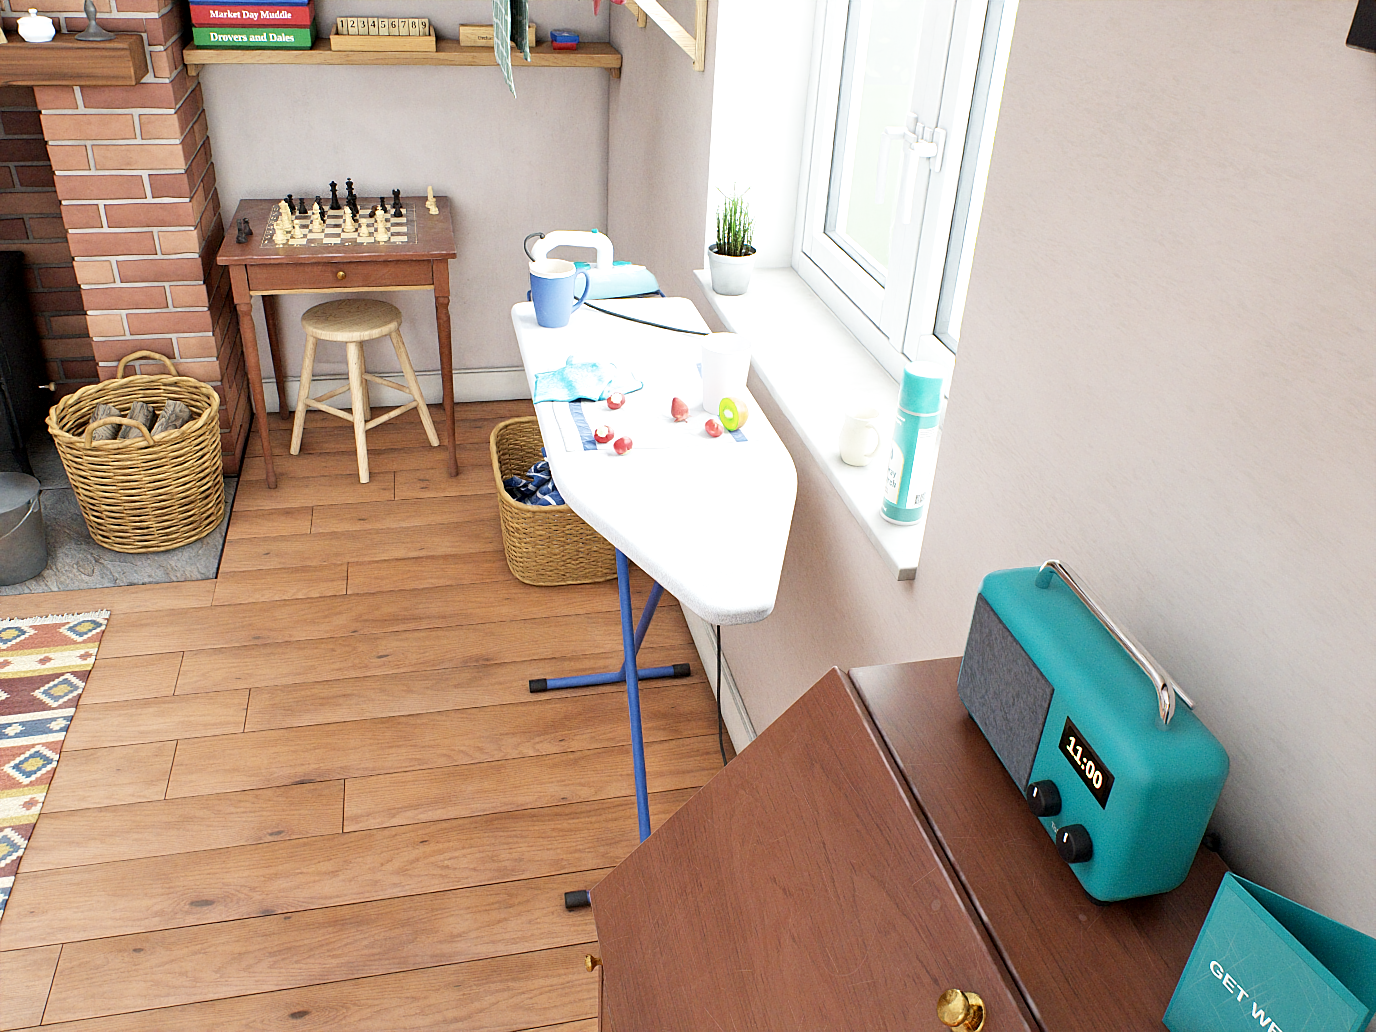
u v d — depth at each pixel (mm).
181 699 2509
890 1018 822
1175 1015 750
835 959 886
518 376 3891
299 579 2933
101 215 2924
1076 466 1095
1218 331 882
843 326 2223
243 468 3420
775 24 2247
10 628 2684
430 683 2604
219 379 3216
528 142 3513
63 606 2779
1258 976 677
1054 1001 774
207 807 2239
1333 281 765
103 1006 1847
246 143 3324
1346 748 784
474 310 3750
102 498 2893
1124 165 983
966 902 840
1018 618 911
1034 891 857
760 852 1007
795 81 2315
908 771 964
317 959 1951
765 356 2068
